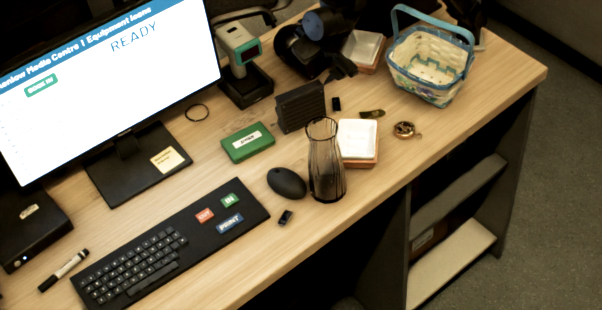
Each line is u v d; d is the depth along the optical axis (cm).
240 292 152.2
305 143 176.3
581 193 269.8
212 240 159.6
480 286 249.7
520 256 255.5
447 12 183.7
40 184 175.8
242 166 173.6
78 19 309.8
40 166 158.8
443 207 210.8
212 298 151.8
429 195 214.0
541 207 267.7
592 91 301.7
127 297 152.3
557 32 309.7
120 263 157.2
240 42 172.1
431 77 186.4
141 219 166.4
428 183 216.8
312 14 145.6
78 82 151.3
